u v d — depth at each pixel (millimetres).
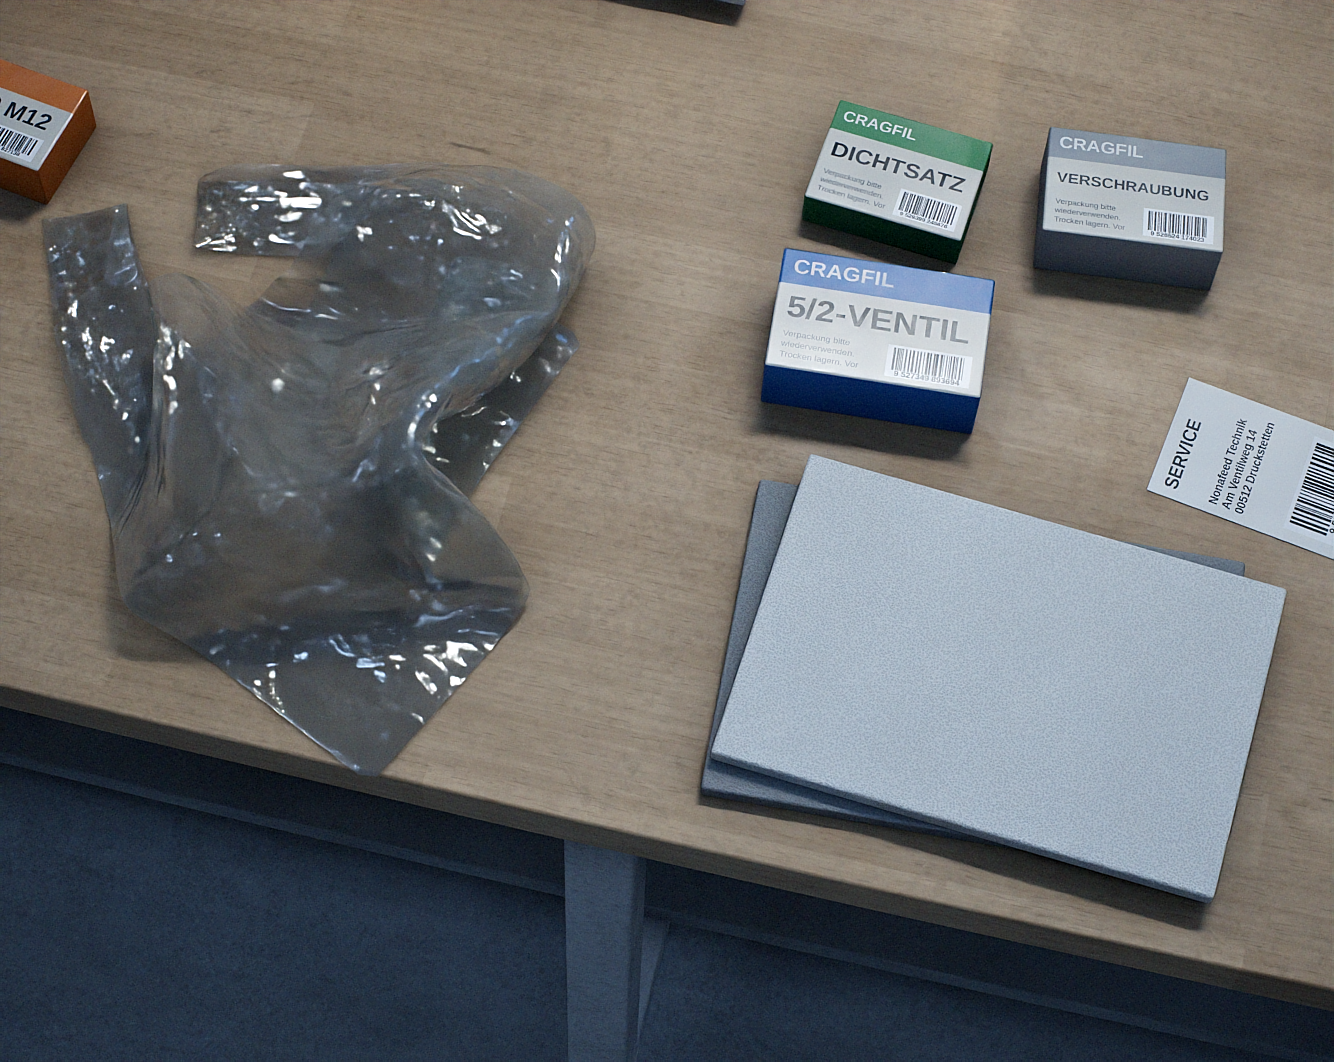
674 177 1655
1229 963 1445
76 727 2185
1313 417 1593
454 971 2334
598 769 1486
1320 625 1534
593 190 1650
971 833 1460
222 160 1654
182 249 1625
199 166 1651
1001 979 2111
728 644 1511
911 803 1460
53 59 1684
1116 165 1619
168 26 1697
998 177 1661
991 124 1678
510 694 1504
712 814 1476
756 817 1476
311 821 2155
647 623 1525
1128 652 1502
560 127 1669
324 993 2323
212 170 1650
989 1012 2329
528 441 1573
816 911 2132
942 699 1487
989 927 1470
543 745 1492
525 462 1567
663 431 1578
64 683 1501
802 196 1651
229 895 2359
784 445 1576
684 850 1473
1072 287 1628
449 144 1662
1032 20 1714
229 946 2339
